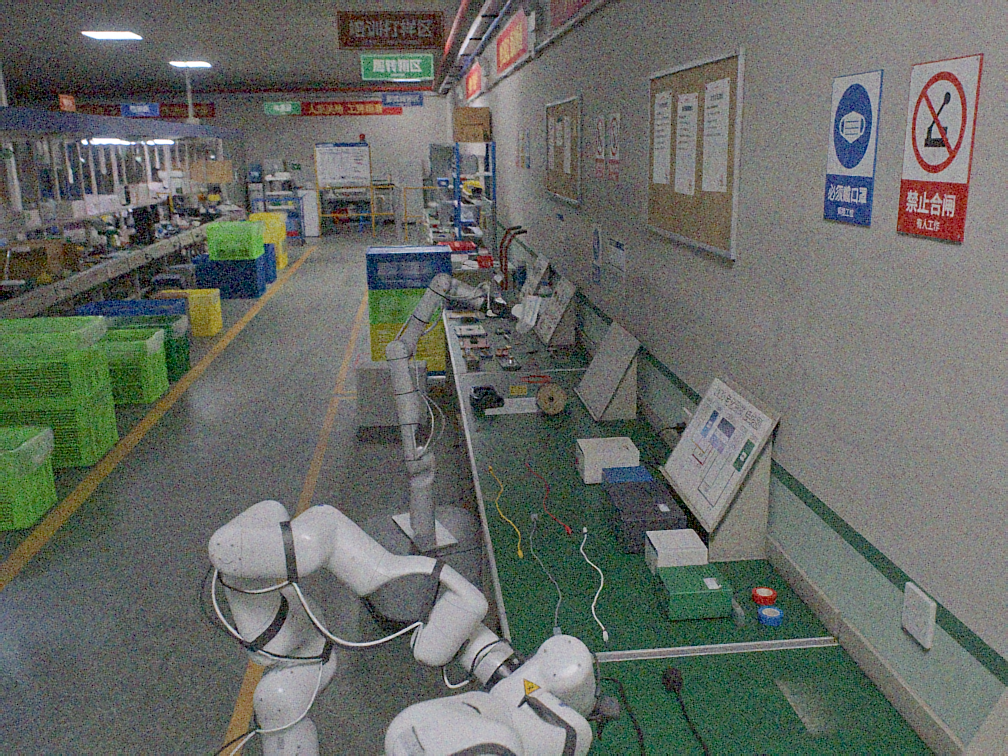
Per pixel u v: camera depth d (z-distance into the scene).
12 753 2.778
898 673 1.681
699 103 2.677
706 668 1.815
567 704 1.221
